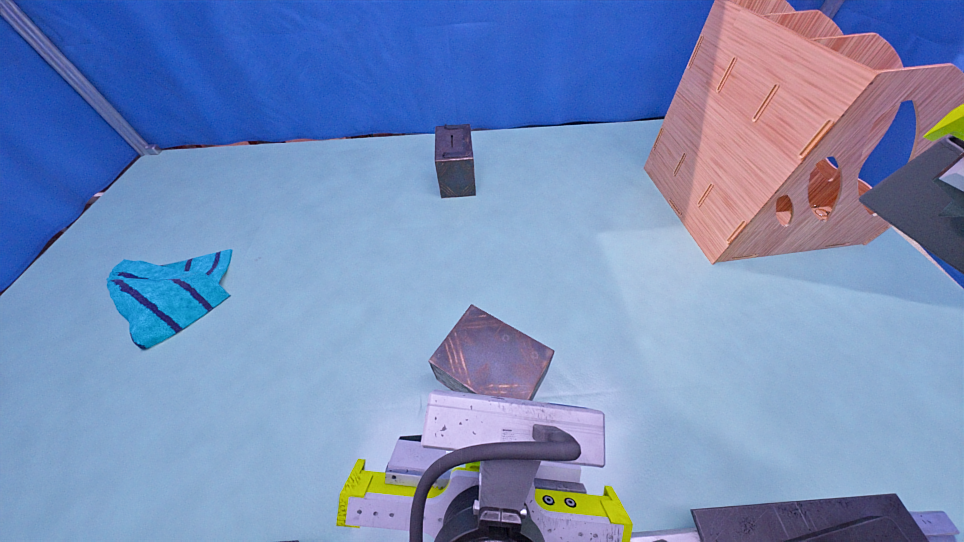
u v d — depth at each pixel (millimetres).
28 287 523
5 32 548
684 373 408
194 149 758
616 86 714
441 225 581
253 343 451
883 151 556
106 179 680
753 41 399
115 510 339
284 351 442
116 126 692
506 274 511
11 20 542
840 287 478
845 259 509
